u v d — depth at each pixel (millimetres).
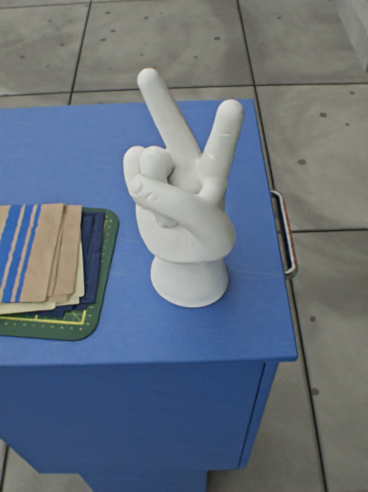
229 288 546
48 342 511
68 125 721
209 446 768
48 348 506
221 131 361
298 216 1910
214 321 522
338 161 2089
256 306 531
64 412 633
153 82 365
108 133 708
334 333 1605
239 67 2521
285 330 513
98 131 711
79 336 511
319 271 1754
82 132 711
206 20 2818
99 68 2546
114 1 2994
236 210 614
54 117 733
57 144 696
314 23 2781
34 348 507
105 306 536
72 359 499
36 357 501
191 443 753
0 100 2406
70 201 630
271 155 2119
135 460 825
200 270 496
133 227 601
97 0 3004
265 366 536
